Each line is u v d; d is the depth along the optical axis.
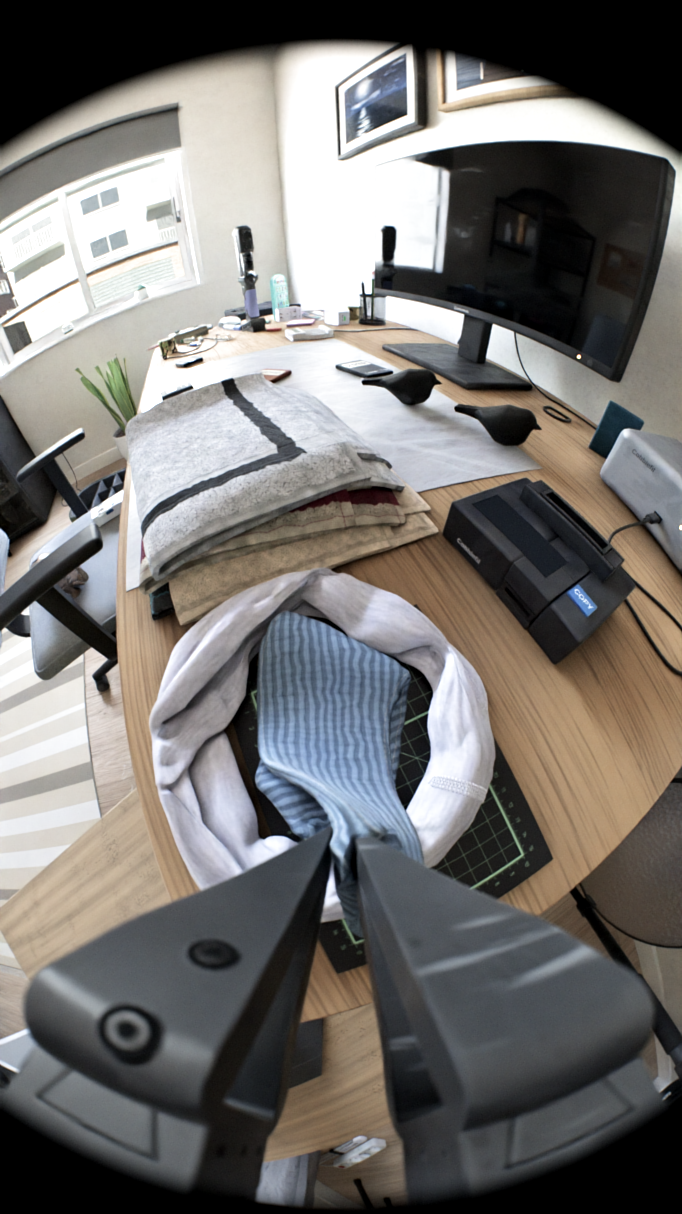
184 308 1.125
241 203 0.663
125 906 0.196
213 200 0.596
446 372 0.417
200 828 0.126
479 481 0.278
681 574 0.226
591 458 0.322
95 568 0.603
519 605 0.197
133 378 1.342
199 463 0.206
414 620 0.176
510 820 0.142
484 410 0.292
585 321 0.216
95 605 0.563
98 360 1.132
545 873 0.125
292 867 0.051
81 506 0.744
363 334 0.605
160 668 0.193
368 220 0.502
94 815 0.740
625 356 0.207
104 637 0.506
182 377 0.489
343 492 0.211
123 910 0.193
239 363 0.497
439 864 0.134
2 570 0.503
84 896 0.193
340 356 0.486
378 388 0.391
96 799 0.766
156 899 0.204
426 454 0.297
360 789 0.140
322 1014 0.092
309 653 0.171
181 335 0.715
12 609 0.318
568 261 0.166
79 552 0.355
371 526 0.225
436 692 0.164
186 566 0.197
